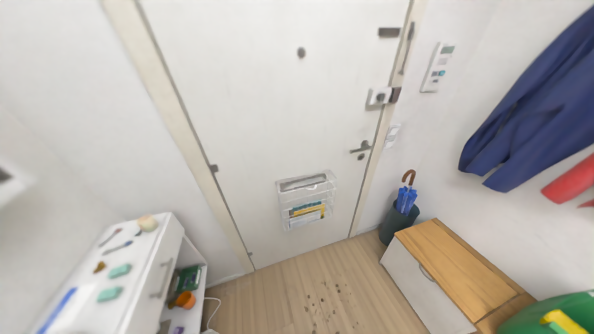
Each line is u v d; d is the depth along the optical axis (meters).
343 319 1.117
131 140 0.584
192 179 0.741
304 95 0.691
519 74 0.730
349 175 1.079
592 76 0.528
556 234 0.724
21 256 0.424
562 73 0.590
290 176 0.919
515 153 0.709
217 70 0.551
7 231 0.411
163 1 0.434
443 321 0.919
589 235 0.649
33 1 0.374
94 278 0.499
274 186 0.923
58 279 0.485
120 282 0.489
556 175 0.693
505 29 0.741
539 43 0.666
